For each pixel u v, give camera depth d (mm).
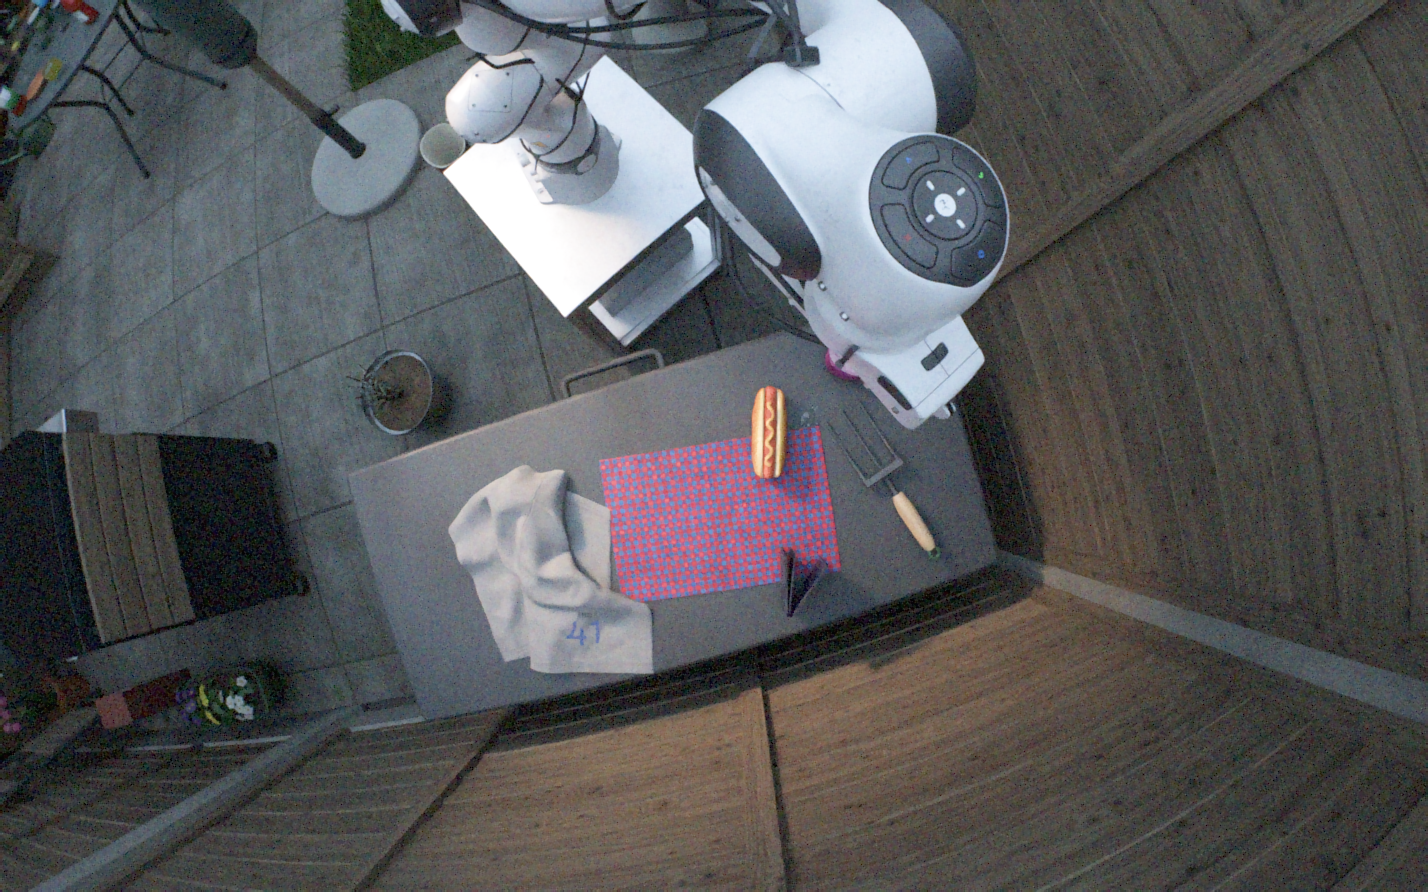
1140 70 543
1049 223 841
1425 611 317
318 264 1688
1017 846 484
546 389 1666
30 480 710
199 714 1418
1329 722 385
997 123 899
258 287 1687
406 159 1649
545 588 1049
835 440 1096
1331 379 420
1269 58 351
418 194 1696
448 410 1647
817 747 860
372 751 1278
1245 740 456
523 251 1079
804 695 1083
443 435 1661
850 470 1093
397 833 786
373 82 1720
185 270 1692
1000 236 265
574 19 371
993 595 1253
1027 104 793
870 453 1083
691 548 1086
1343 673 401
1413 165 256
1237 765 426
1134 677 698
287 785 1088
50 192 1726
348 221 1694
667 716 1151
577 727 1217
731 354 1103
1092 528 1000
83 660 1621
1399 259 303
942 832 558
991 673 903
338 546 1646
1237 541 616
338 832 824
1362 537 404
